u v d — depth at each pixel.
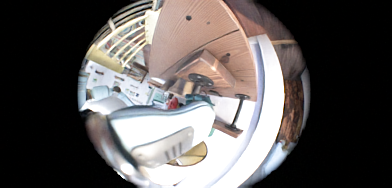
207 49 0.111
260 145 0.165
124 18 0.119
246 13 0.207
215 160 0.274
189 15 0.051
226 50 0.096
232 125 0.249
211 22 0.055
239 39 0.065
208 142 0.380
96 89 0.209
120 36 0.731
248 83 0.162
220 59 0.125
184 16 0.054
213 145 0.345
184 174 0.077
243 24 0.325
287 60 0.313
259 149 0.157
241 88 0.212
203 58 0.104
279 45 0.268
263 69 0.297
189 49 0.126
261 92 0.279
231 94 0.321
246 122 0.283
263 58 0.292
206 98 0.092
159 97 1.014
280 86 0.190
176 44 0.119
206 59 0.108
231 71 0.149
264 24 0.205
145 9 0.163
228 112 0.390
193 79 0.198
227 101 0.427
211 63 0.114
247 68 0.112
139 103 3.884
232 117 0.356
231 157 0.231
